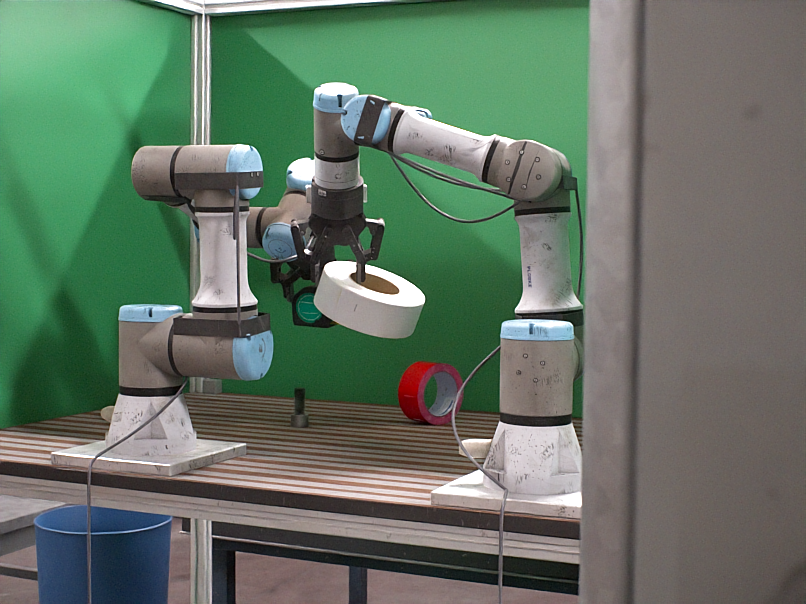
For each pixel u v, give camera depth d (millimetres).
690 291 393
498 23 2356
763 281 384
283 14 2535
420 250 2434
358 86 2474
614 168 672
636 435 411
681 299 394
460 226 2400
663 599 400
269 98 2554
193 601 2620
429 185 2422
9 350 2128
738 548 390
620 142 668
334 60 2493
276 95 2548
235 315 1762
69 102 2251
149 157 1783
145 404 1805
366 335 2486
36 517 3255
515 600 4321
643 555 402
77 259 2283
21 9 2131
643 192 398
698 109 390
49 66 2200
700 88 390
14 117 2123
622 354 670
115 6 2362
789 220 380
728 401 390
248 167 1753
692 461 395
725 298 389
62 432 2086
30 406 2179
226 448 1861
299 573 4631
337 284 1863
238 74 2581
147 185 1785
